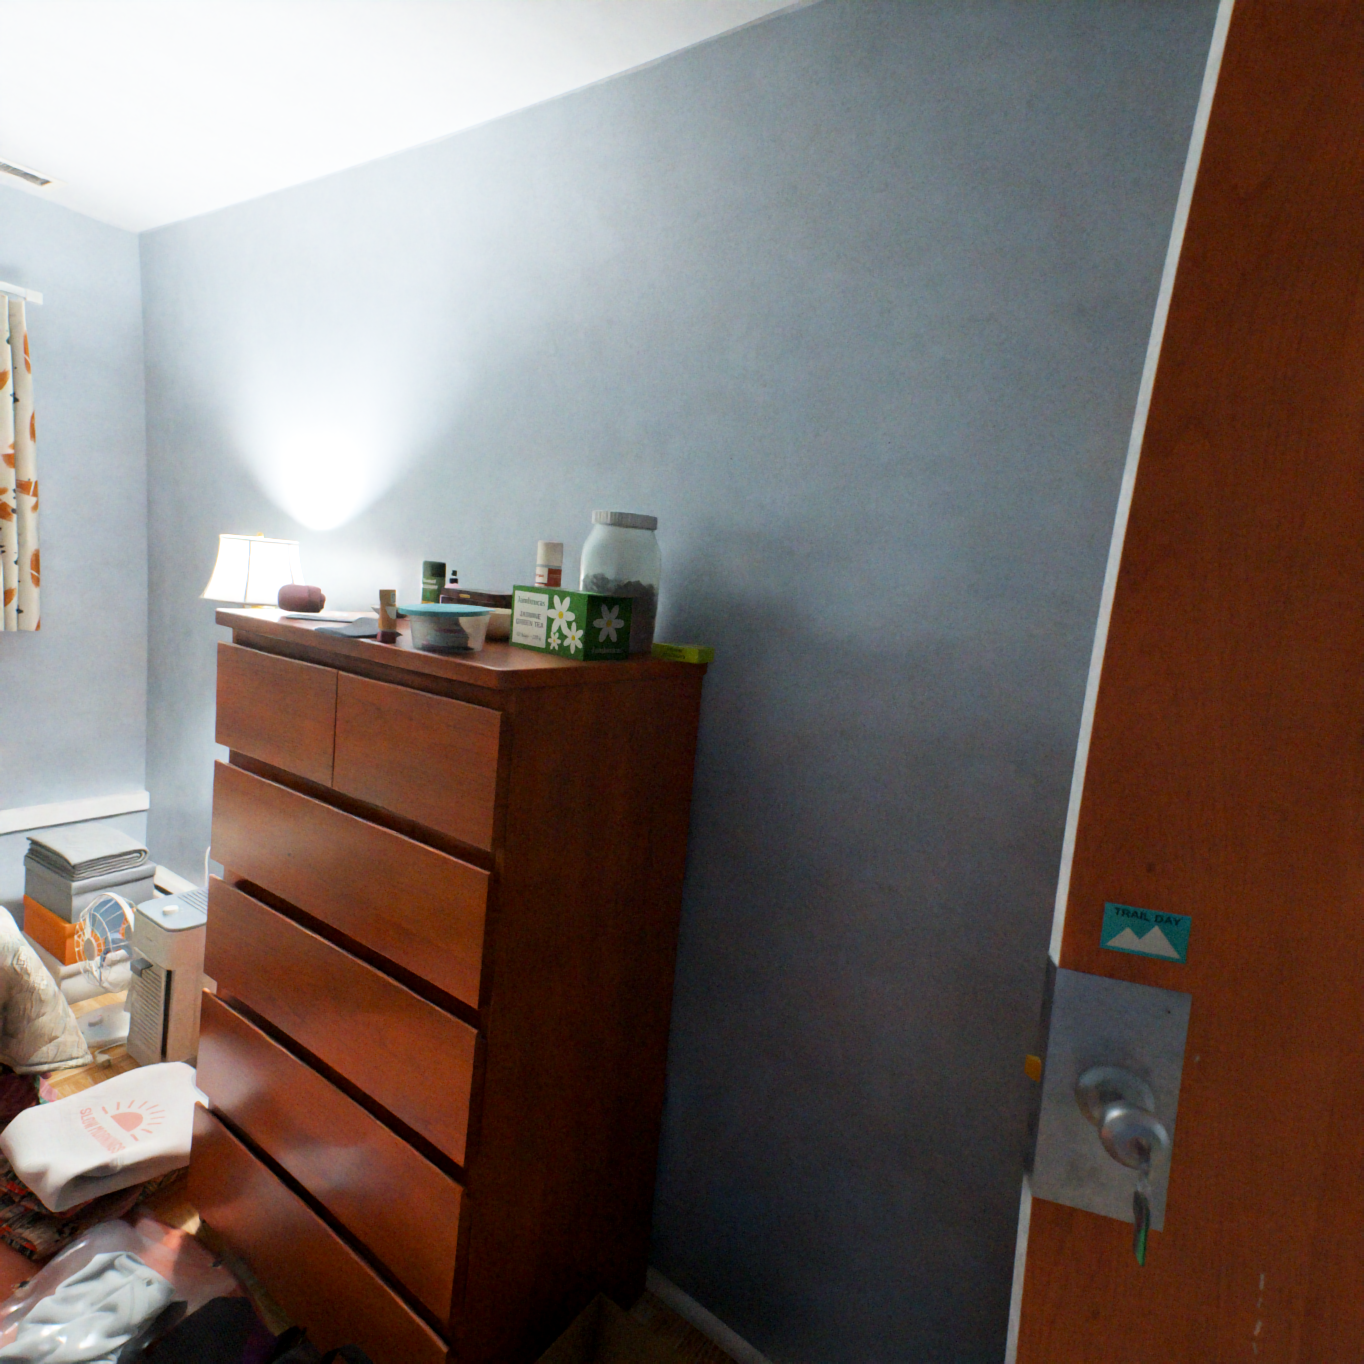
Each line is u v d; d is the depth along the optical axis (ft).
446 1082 3.948
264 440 7.890
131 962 6.943
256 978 4.994
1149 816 2.528
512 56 5.124
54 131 6.994
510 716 3.708
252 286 7.827
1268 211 2.318
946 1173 4.232
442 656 3.840
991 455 3.917
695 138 4.839
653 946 4.857
